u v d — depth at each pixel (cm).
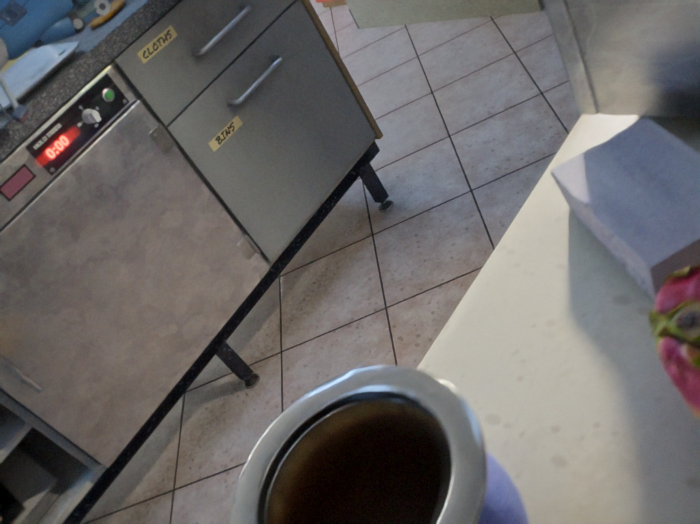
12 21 116.7
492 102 218.8
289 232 173.7
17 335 128.5
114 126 135.4
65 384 136.7
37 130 125.7
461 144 210.8
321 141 176.3
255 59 158.2
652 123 39.2
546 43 228.2
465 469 21.5
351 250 199.7
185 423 181.6
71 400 138.1
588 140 45.4
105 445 145.1
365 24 301.8
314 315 187.7
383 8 288.0
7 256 125.0
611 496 29.1
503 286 40.0
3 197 123.3
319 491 27.9
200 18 146.6
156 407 152.5
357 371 26.5
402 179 212.3
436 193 199.9
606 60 39.7
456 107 226.3
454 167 204.5
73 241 133.3
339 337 177.4
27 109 118.3
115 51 133.5
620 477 29.5
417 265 182.6
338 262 198.7
